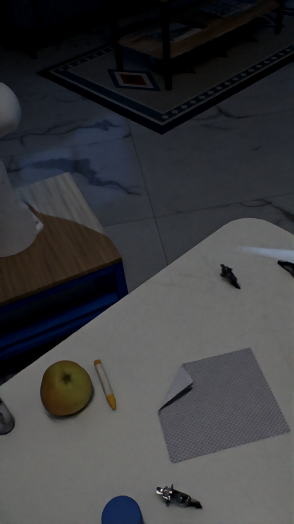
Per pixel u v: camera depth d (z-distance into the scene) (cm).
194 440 55.7
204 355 64.1
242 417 57.2
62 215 120.7
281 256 76.3
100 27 310.8
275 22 285.8
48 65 273.1
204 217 163.0
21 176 192.1
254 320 67.5
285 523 48.9
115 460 54.9
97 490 52.8
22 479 54.4
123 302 72.2
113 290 121.9
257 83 232.6
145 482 52.9
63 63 271.8
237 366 62.2
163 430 56.9
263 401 58.4
